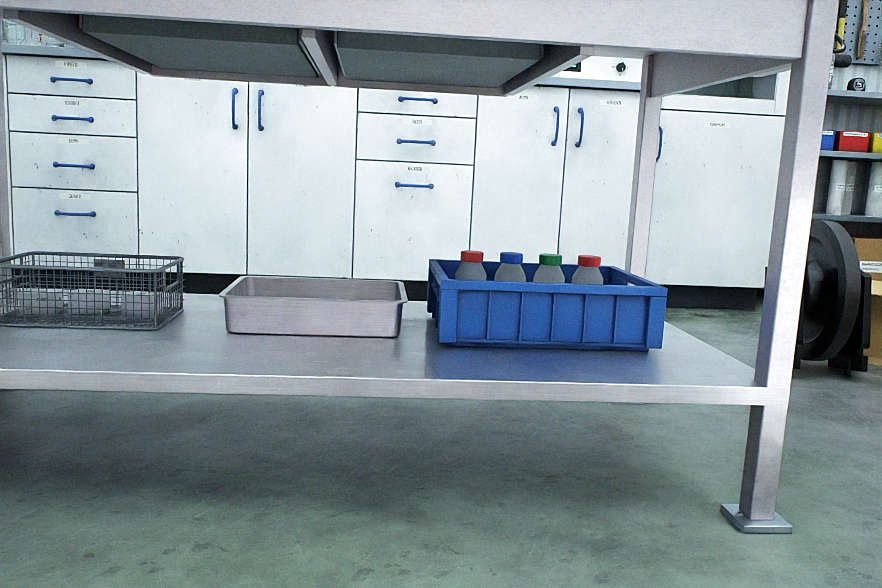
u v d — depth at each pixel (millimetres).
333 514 1168
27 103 2711
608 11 1056
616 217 2954
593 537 1134
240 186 2818
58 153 2747
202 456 1370
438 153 2858
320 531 1112
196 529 1100
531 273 1589
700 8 1066
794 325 1144
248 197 2828
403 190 2870
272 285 1560
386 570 1013
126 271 1310
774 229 1148
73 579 956
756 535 1166
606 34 1061
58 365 1089
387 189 2864
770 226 3157
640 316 1337
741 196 3126
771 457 1176
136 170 2779
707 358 1327
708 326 2842
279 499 1211
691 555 1094
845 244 2064
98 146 2754
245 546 1058
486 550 1080
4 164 1654
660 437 1590
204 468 1318
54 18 1137
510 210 2916
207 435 1475
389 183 2861
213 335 1319
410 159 2853
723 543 1135
